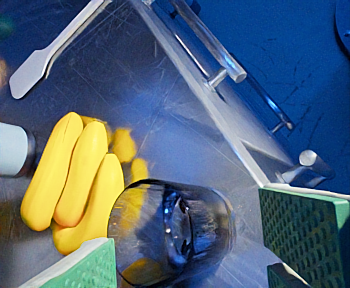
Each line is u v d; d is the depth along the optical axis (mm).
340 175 1014
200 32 461
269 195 119
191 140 318
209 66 662
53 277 84
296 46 1172
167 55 357
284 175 382
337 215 68
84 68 435
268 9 1263
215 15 1400
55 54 480
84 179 339
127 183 354
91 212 321
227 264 274
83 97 424
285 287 108
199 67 519
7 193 481
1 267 454
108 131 386
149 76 366
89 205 329
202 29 460
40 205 324
